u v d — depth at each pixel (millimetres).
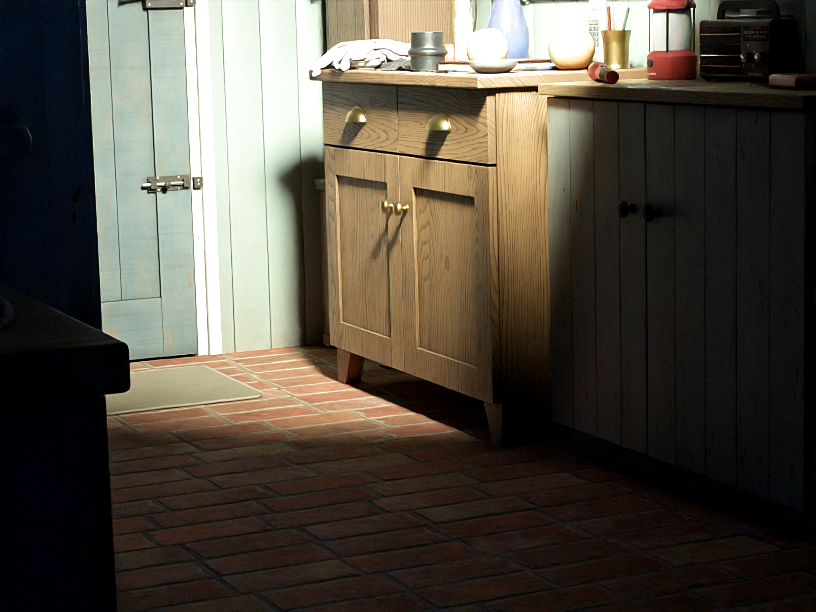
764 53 3781
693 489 3766
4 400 890
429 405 4695
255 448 4272
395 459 4133
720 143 3491
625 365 3862
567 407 4093
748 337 3465
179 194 5378
